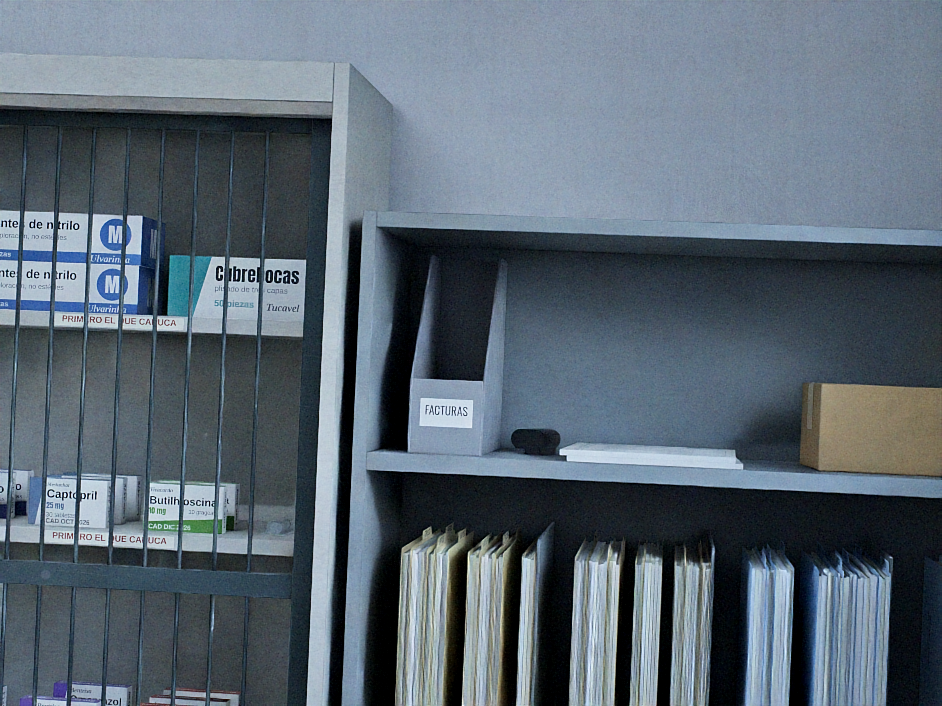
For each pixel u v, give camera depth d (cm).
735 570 260.2
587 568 231.4
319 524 230.9
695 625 230.2
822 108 262.4
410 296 265.4
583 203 265.7
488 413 241.5
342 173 231.1
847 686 228.7
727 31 263.9
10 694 270.5
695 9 264.4
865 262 258.8
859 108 261.8
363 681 237.7
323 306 234.8
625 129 265.2
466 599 232.1
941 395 232.7
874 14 261.8
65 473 258.8
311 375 234.9
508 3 267.2
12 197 271.4
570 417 262.8
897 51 261.4
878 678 227.7
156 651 268.4
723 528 260.4
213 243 268.2
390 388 250.2
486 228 231.2
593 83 265.8
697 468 228.2
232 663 267.2
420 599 233.7
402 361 260.3
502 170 266.9
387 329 245.3
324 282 234.8
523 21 266.9
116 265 247.2
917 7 261.1
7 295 248.7
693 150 264.2
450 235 242.4
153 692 268.4
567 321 263.0
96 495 245.5
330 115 231.7
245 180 267.9
